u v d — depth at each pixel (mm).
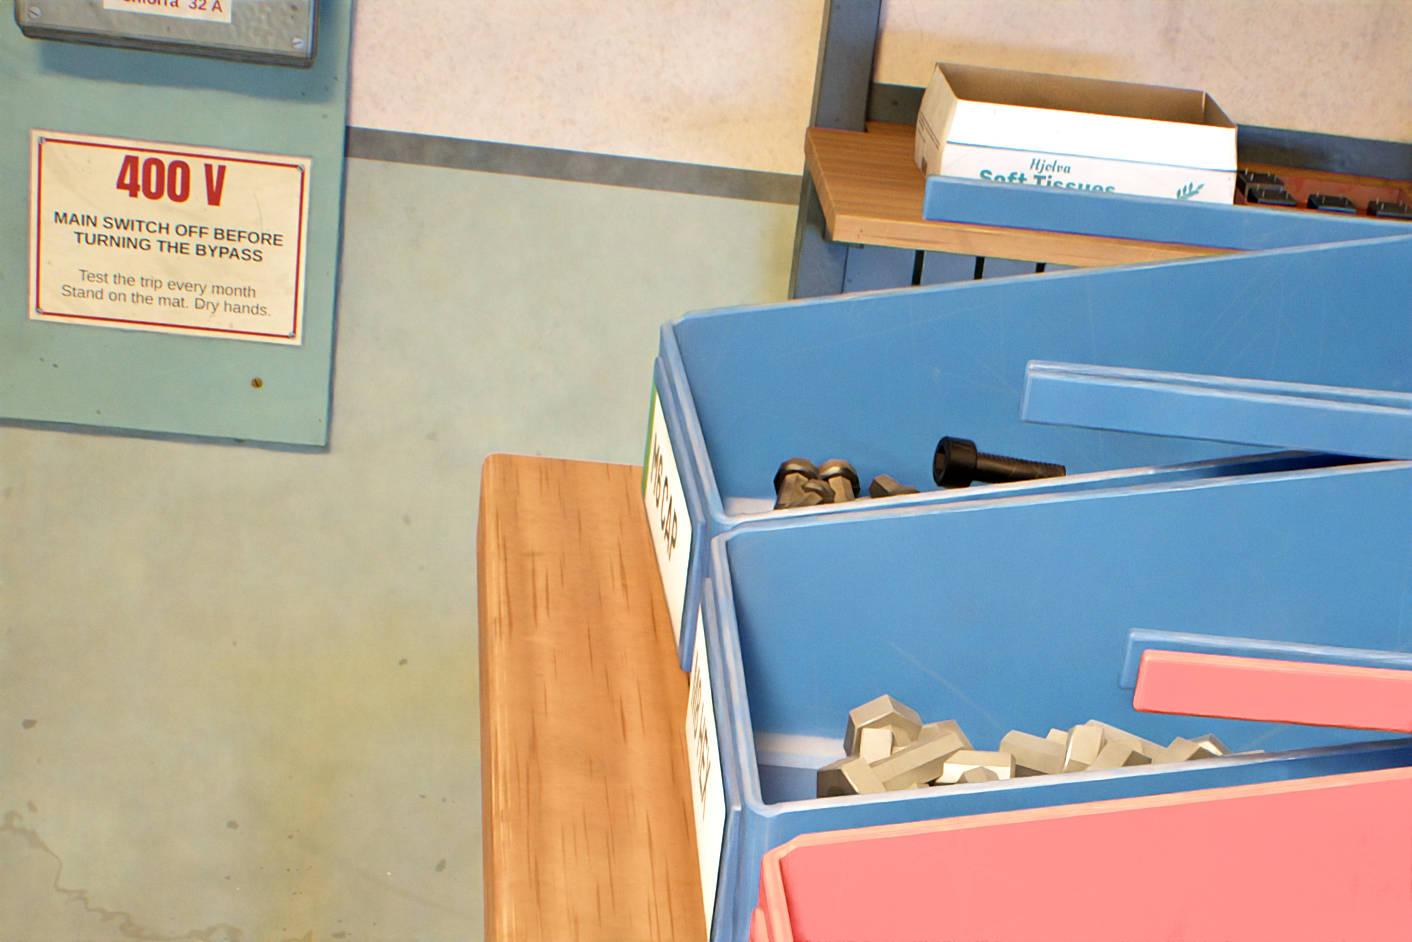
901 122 2653
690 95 2637
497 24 2589
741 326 653
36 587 2760
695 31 2613
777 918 443
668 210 2680
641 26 2606
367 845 2919
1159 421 559
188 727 2841
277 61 2448
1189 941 475
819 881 463
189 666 2814
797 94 2649
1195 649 463
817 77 2612
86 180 2568
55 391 2647
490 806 558
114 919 2919
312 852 2915
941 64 2542
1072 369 558
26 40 2512
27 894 2896
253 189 2590
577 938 516
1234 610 575
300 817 2897
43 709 2814
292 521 2764
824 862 462
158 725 2836
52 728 2824
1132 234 659
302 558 2781
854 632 568
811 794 567
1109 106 2584
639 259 2696
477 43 2594
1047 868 467
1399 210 2561
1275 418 561
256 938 2948
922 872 464
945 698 576
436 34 2586
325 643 2821
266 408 2678
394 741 2874
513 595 627
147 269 2609
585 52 2609
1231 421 561
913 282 2738
